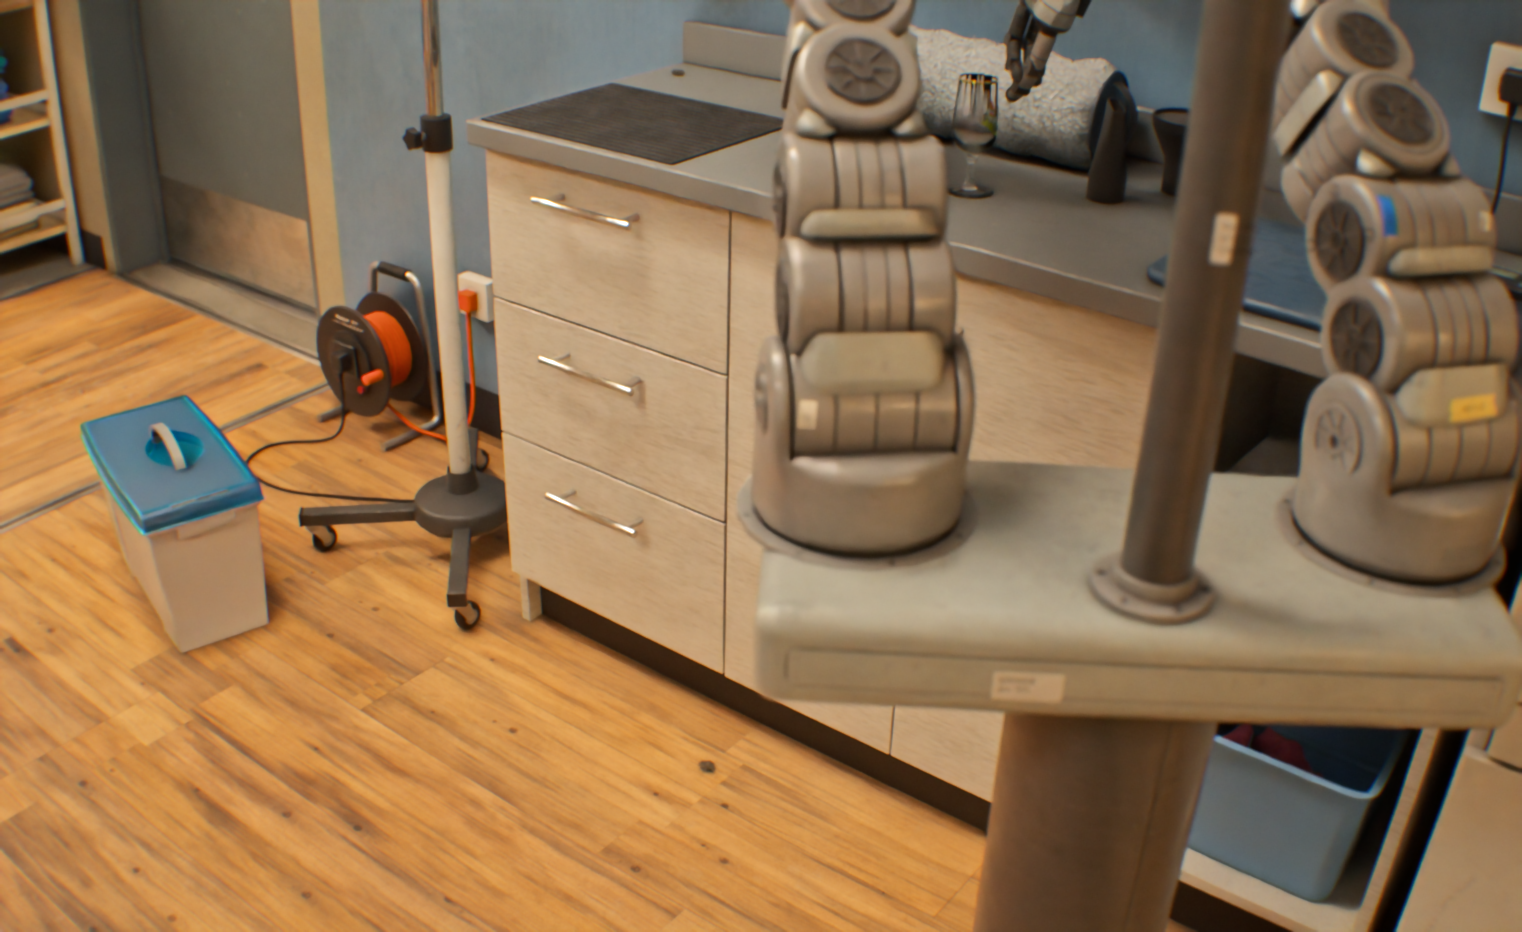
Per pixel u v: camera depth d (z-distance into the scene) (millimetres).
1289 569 1065
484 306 2911
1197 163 868
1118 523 1118
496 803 2085
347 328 2976
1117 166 1749
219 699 2266
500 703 2292
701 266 1912
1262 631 994
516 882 1946
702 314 1944
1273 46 823
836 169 1026
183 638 2357
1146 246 1643
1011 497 1149
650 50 2434
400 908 1891
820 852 2020
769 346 1050
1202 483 970
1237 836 1806
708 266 1905
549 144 1954
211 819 2020
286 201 3537
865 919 1909
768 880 1969
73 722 2192
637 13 2420
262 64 3391
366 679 2332
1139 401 1594
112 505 2471
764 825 2066
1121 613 1006
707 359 1971
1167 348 930
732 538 2075
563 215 2034
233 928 1838
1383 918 1888
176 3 3527
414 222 2996
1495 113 1634
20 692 2250
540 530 2343
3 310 3674
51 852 1933
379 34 2841
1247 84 831
